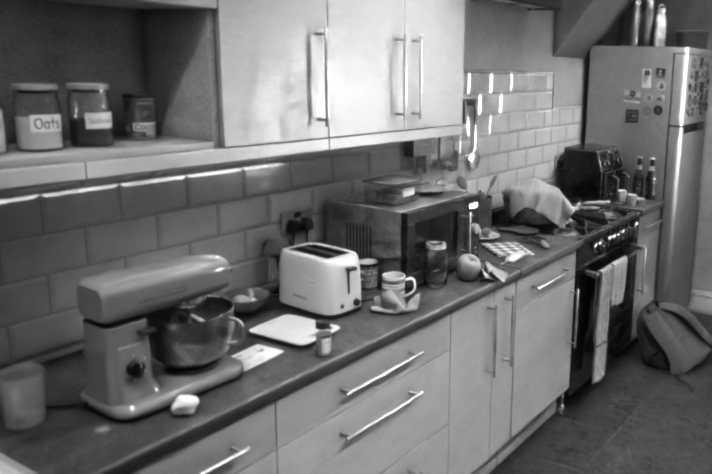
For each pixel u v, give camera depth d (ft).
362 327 7.171
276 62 6.641
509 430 9.889
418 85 8.584
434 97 8.902
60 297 6.193
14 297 5.866
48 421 5.149
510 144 12.884
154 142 6.029
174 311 6.070
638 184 14.808
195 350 5.586
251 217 7.917
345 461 6.828
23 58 5.663
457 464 8.734
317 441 6.442
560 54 14.163
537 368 10.449
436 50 8.814
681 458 10.550
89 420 5.182
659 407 12.127
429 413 8.029
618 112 15.067
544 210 11.649
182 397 5.281
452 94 9.241
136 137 6.170
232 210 7.679
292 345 6.662
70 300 6.273
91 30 6.098
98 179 6.355
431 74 8.786
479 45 11.610
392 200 8.548
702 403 12.328
